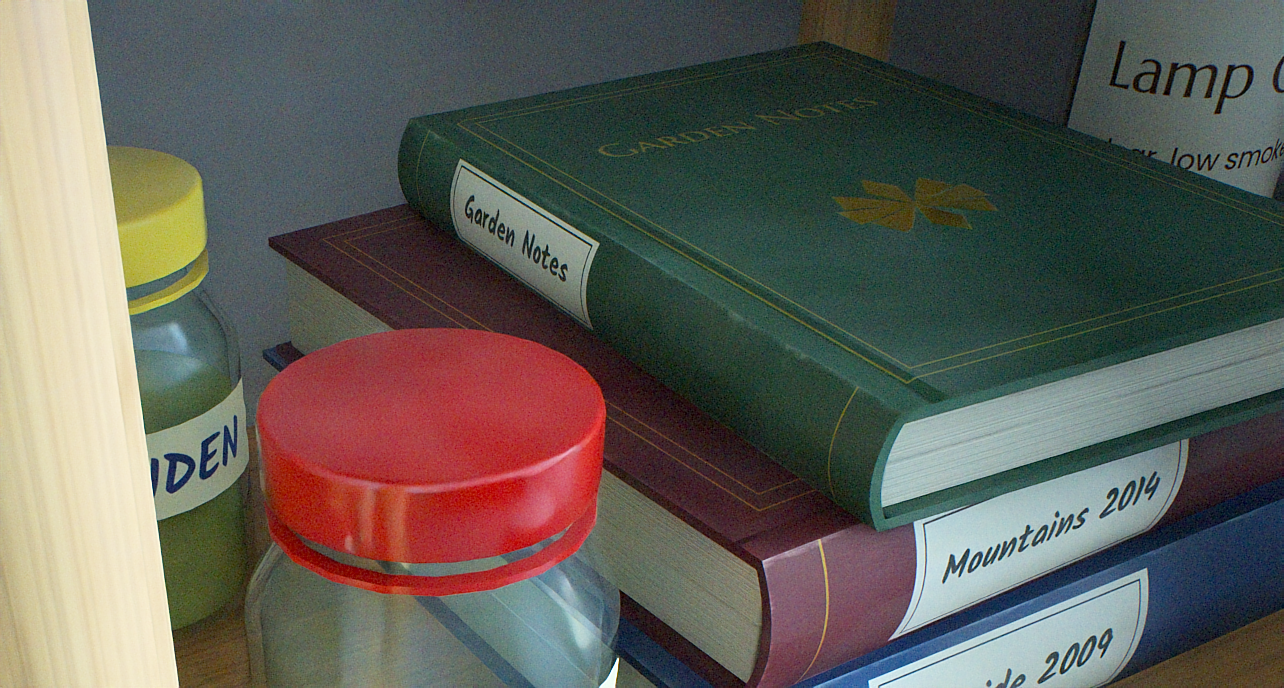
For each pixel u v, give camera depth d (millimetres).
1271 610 363
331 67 562
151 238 324
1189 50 439
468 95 594
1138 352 279
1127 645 334
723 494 291
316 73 561
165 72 534
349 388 253
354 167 588
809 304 300
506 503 231
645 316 321
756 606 283
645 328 322
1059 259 311
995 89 722
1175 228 321
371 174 593
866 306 298
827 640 287
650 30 617
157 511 353
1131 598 327
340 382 255
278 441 240
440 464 231
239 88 550
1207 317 287
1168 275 303
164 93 538
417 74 580
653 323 319
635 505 306
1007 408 278
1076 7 719
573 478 237
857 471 272
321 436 240
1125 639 332
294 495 240
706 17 626
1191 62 440
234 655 375
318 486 234
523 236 359
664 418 316
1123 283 301
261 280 595
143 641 144
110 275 126
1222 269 304
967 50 701
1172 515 328
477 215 376
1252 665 353
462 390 250
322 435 241
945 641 308
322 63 560
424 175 397
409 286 376
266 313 604
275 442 240
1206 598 339
